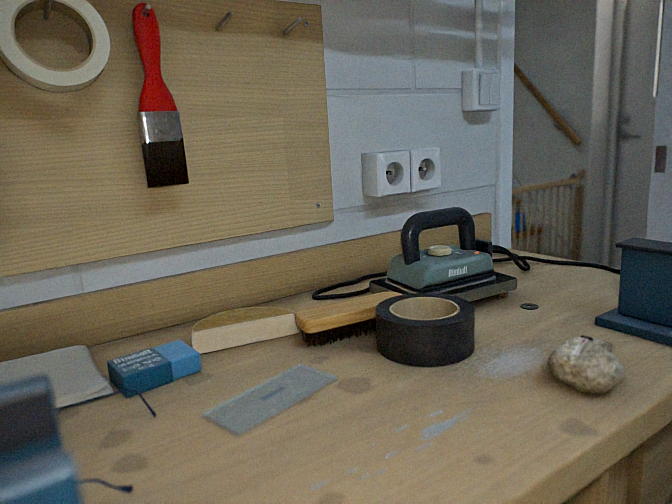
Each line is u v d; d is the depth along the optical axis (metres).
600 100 3.320
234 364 0.599
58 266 0.648
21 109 0.601
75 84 0.577
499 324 0.671
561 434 0.430
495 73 1.015
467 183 1.067
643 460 0.538
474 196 1.085
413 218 0.727
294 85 0.794
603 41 3.239
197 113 0.717
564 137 3.471
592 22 3.188
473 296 0.724
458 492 0.369
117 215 0.678
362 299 0.677
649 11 3.126
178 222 0.725
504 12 1.035
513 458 0.403
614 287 0.788
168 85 0.689
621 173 3.431
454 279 0.731
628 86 3.300
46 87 0.575
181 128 0.669
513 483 0.375
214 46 0.716
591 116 3.295
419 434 0.442
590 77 3.257
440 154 1.011
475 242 0.783
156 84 0.644
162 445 0.448
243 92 0.750
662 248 0.590
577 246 3.496
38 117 0.611
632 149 3.346
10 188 0.606
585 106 3.316
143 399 0.499
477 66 1.013
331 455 0.420
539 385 0.511
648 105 3.222
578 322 0.662
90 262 0.681
